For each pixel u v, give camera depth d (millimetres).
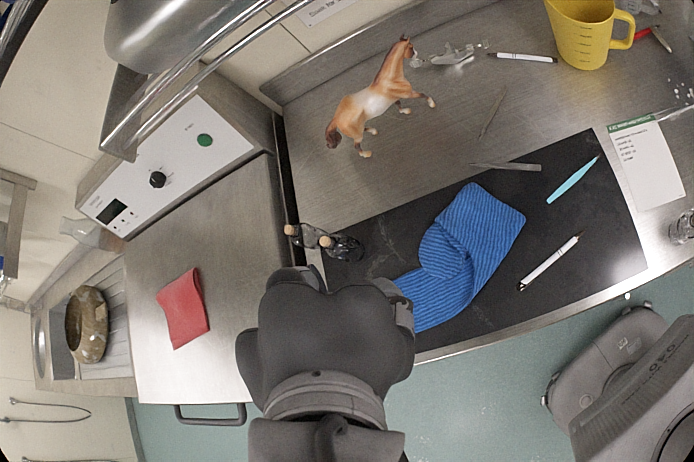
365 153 655
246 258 704
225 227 753
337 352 172
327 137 607
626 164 434
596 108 473
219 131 695
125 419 2201
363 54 705
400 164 631
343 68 734
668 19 396
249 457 120
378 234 619
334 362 168
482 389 1256
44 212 924
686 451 216
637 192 418
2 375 1400
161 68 304
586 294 433
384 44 688
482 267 503
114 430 2062
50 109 583
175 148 718
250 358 197
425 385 1372
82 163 791
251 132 716
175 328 765
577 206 465
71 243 1174
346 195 671
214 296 728
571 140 486
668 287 955
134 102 385
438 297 540
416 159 618
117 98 360
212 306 725
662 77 407
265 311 190
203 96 625
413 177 614
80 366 1157
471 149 573
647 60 425
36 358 1631
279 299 190
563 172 486
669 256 373
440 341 527
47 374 1434
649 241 396
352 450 117
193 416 1961
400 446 124
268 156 751
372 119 681
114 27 265
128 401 2307
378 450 119
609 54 468
